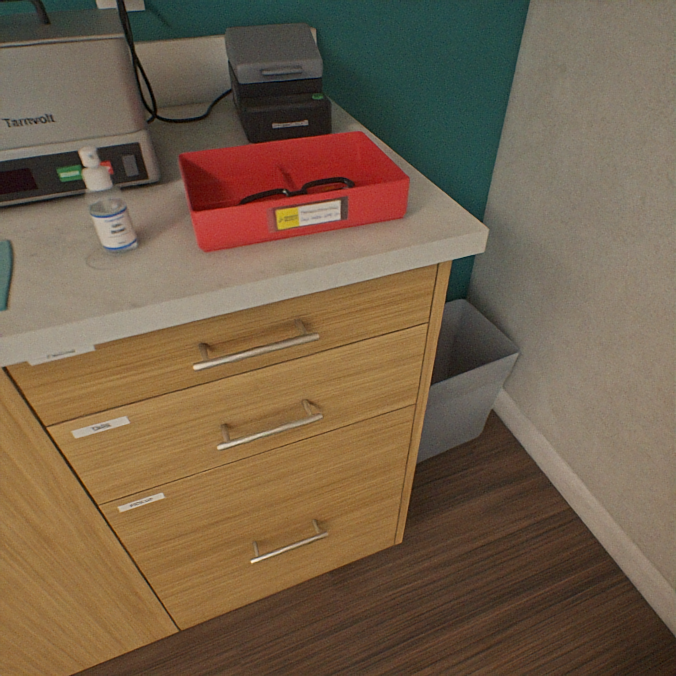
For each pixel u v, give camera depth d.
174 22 0.820
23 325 0.435
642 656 1.039
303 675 1.017
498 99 1.138
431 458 1.405
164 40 0.823
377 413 0.757
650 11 0.796
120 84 0.545
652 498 1.045
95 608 0.815
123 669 1.027
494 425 1.490
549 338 1.225
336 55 0.947
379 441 0.811
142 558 0.772
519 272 1.269
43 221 0.573
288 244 0.532
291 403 0.666
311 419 0.647
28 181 0.571
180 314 0.474
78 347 0.456
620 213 0.943
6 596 0.705
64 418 0.540
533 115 1.089
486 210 1.334
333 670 1.024
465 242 0.553
